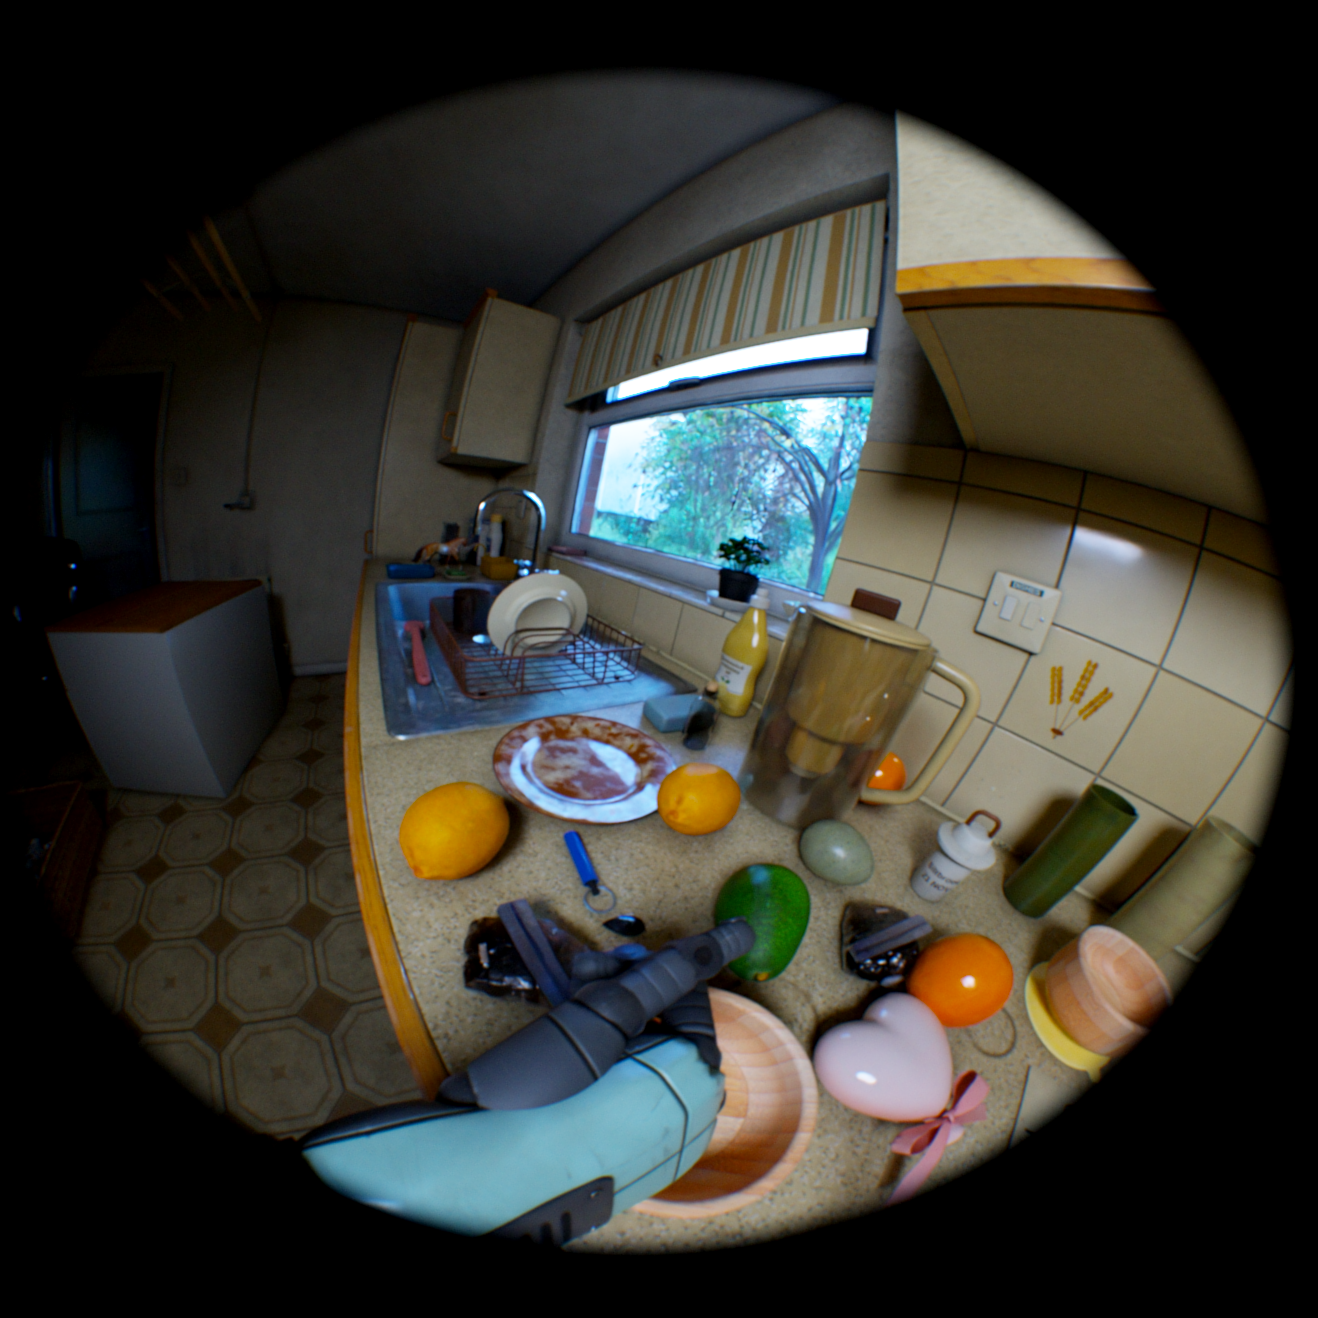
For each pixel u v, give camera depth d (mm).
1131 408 109
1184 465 110
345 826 1077
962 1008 119
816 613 322
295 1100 251
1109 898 199
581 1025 65
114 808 630
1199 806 135
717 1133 82
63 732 640
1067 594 273
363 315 1242
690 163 448
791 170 326
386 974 153
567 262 1018
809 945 223
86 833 437
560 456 1339
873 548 466
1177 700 172
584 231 811
